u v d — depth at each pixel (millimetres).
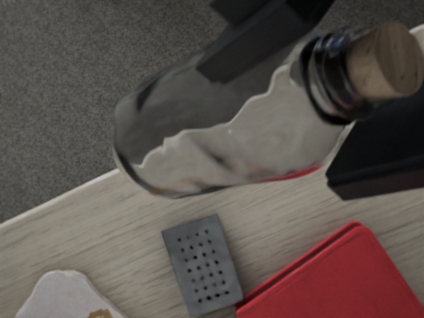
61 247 341
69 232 341
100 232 341
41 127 1118
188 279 330
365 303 323
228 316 343
